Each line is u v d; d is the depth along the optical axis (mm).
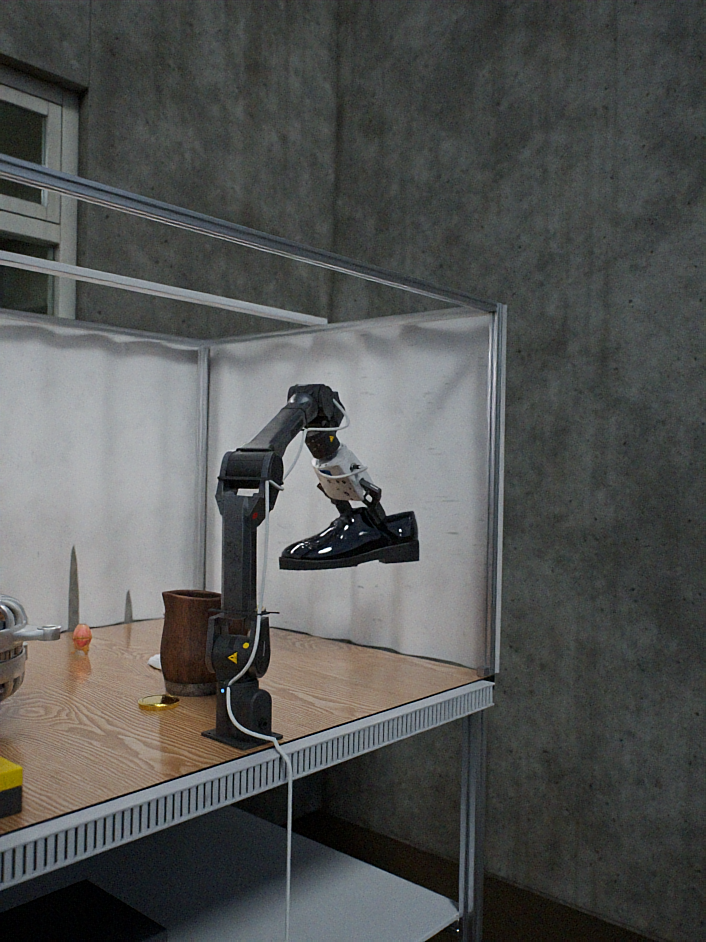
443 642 1842
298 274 2669
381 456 1956
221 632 1313
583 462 2205
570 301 2233
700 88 2020
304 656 1845
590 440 2193
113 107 2157
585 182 2209
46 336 2015
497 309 1704
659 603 2072
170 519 2292
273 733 1300
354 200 2729
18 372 1968
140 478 2223
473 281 2431
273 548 2176
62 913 1495
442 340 1840
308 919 1686
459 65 2469
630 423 2124
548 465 2271
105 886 1801
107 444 2144
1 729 1309
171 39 2288
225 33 2428
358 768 2697
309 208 2700
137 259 2219
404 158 2598
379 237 2660
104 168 2141
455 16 2480
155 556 2251
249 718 1251
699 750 2008
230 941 1604
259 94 2530
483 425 1769
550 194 2274
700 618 2008
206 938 1613
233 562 1277
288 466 2143
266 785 1216
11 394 1959
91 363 2104
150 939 1427
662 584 2068
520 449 2326
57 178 987
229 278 2456
